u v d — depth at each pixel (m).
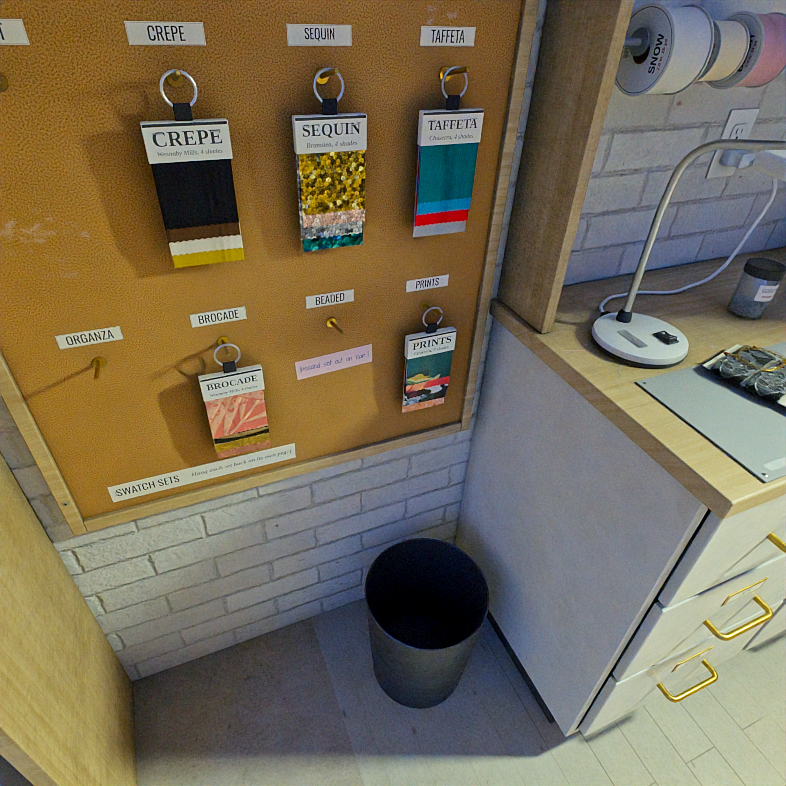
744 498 0.594
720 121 0.930
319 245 0.718
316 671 1.225
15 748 0.612
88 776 0.799
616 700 0.973
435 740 1.122
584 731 1.036
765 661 1.282
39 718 0.678
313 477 1.042
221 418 0.809
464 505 1.275
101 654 1.005
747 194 1.066
